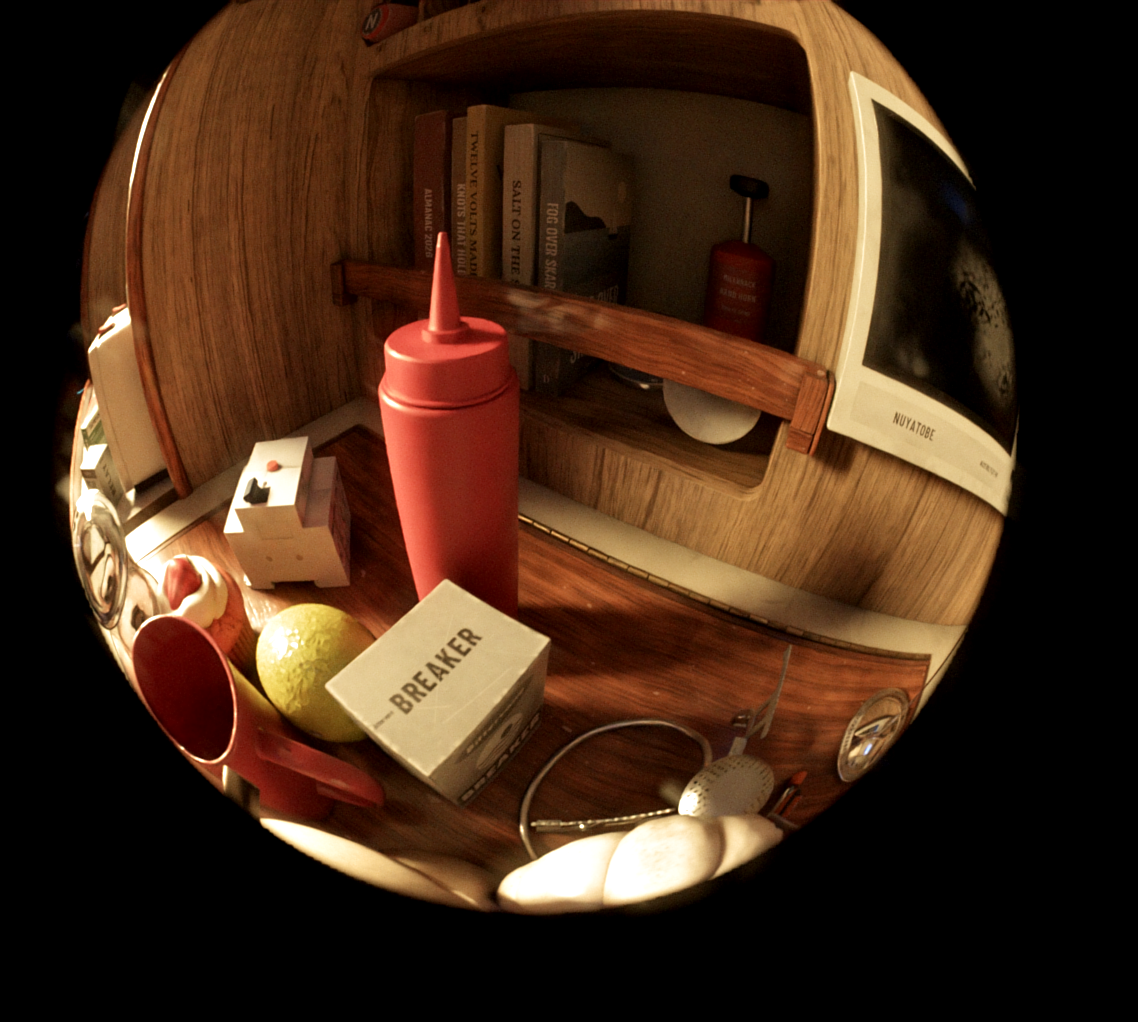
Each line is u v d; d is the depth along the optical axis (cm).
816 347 19.8
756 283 32.6
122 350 23.0
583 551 29.7
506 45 27.1
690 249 45.0
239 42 18.0
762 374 21.0
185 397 29.0
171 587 13.9
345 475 35.8
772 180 36.0
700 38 19.7
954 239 9.5
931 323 12.5
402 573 27.1
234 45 17.7
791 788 10.2
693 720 17.5
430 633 13.9
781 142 33.4
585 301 26.2
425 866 6.2
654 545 30.0
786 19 11.7
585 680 20.7
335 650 14.3
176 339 26.8
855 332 16.0
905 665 14.3
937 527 15.9
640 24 19.7
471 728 10.6
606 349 26.3
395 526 31.0
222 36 14.9
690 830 6.1
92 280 65.2
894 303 13.9
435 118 32.9
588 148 30.6
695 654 21.6
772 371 20.6
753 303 33.4
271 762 7.9
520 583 27.1
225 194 26.8
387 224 41.9
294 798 8.3
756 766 10.0
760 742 15.0
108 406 22.4
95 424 25.5
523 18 21.1
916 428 14.7
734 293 33.7
